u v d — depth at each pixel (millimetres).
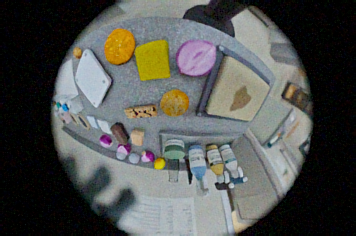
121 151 277
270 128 638
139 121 235
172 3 314
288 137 841
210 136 265
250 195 475
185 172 425
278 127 512
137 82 162
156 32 98
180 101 188
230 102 168
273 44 408
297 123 611
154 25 87
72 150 191
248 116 202
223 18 294
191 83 174
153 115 205
